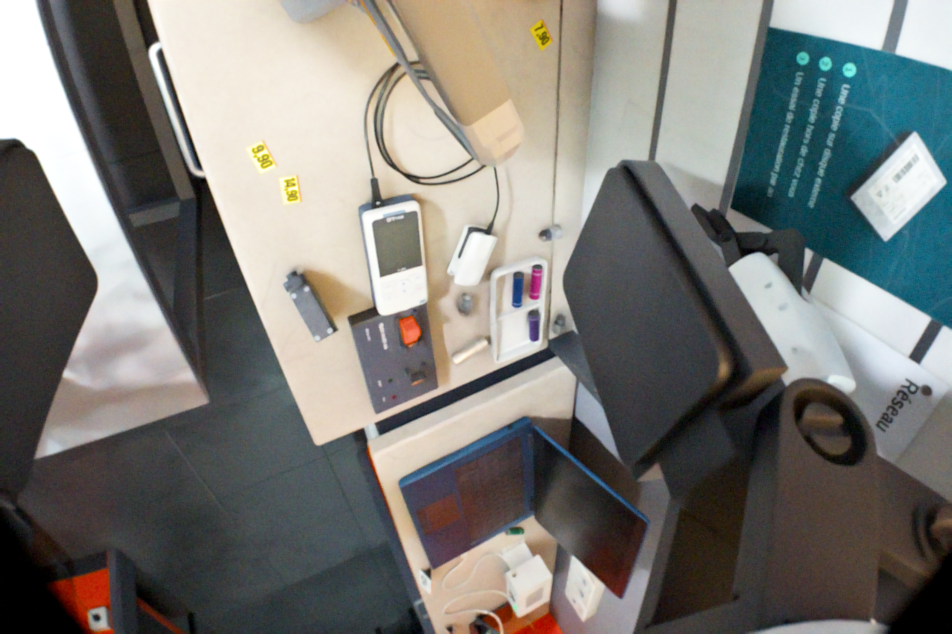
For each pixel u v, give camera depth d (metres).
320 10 0.318
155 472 1.558
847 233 0.315
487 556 0.986
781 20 0.313
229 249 1.326
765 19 0.323
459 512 0.801
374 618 2.863
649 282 0.065
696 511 0.059
